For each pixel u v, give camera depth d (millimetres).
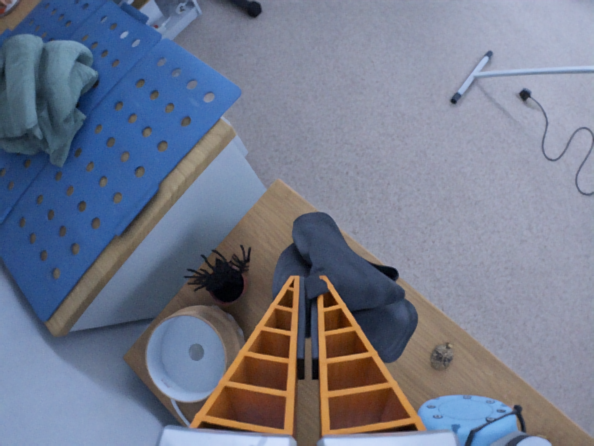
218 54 1513
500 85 1309
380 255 1210
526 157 1224
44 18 553
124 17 515
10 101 388
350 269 148
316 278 103
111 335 555
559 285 1096
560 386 1009
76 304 408
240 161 543
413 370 414
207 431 56
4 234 445
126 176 437
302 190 1304
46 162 458
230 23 1552
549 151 1217
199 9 1558
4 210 455
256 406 70
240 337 416
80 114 464
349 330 82
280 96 1415
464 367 406
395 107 1340
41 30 545
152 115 455
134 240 423
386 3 1475
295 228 247
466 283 1147
